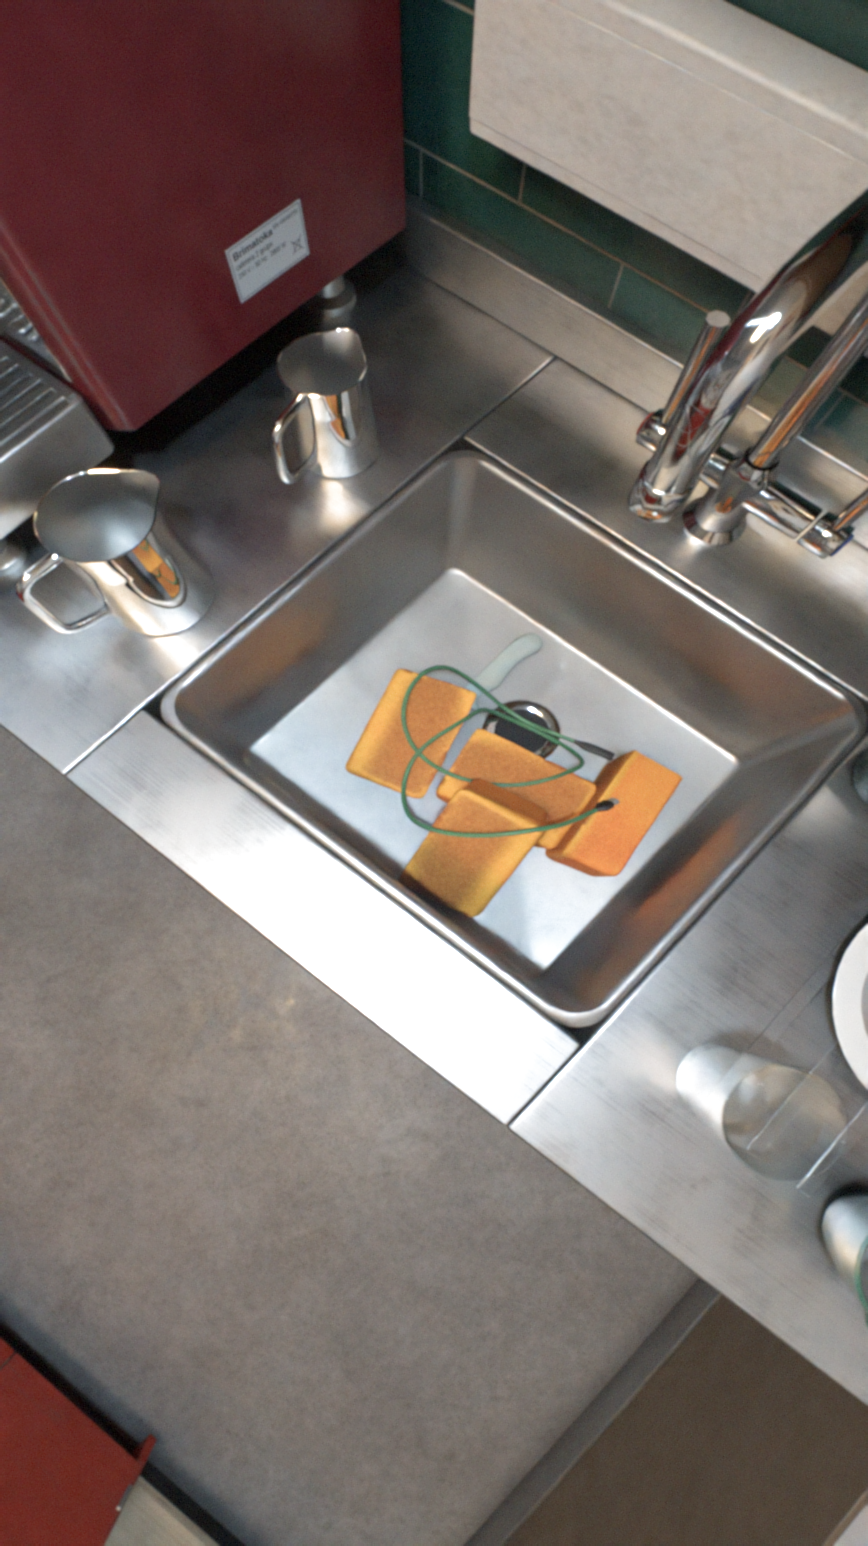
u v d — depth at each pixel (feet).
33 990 4.362
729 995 1.562
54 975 4.383
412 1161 4.164
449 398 1.899
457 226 1.788
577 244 1.638
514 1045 1.536
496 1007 1.553
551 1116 1.504
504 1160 4.169
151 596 1.560
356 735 2.366
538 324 1.869
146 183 1.187
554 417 1.888
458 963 1.573
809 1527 2.531
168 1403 3.868
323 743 2.360
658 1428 3.416
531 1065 1.527
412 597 2.454
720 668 1.958
